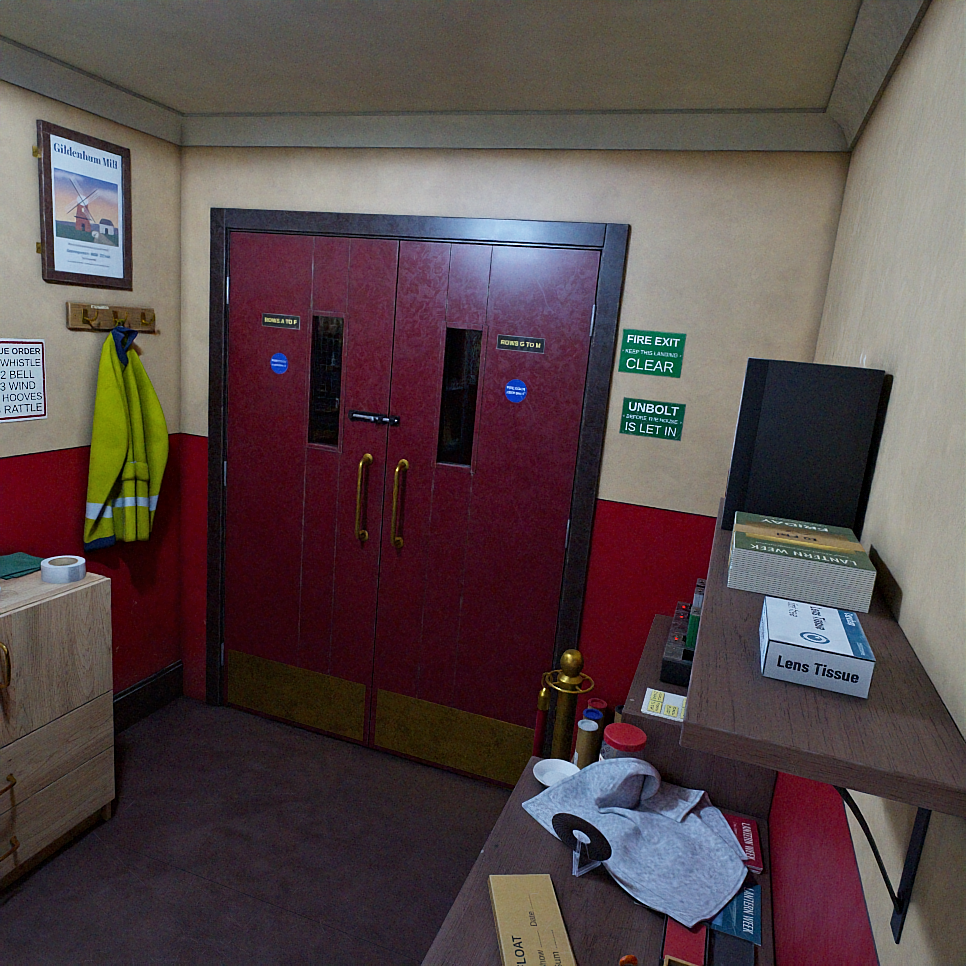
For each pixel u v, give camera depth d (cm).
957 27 96.8
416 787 278.5
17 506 239.3
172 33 189.3
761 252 220.6
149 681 308.7
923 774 49.4
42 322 237.7
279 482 292.6
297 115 253.5
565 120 226.7
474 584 271.5
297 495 290.8
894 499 89.3
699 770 158.5
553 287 243.1
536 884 128.8
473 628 274.8
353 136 254.8
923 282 92.6
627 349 238.3
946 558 65.9
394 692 291.4
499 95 215.3
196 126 272.4
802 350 221.4
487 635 273.3
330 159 261.8
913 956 58.1
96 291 255.4
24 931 200.8
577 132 229.2
